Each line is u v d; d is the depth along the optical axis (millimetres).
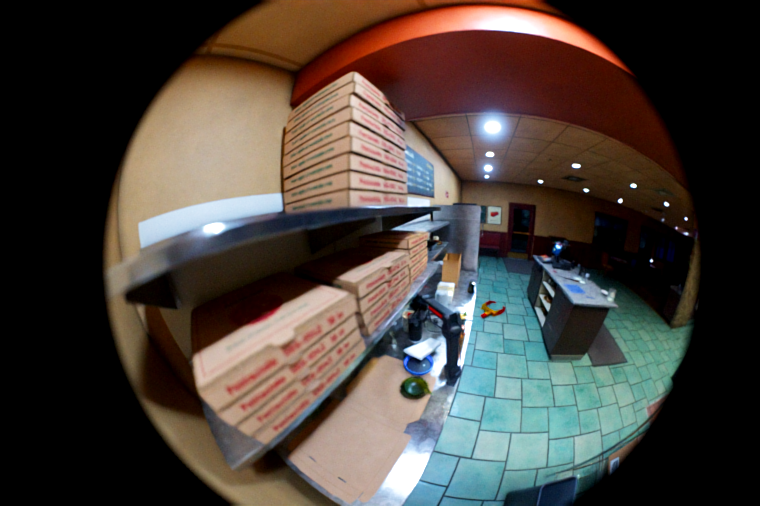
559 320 1507
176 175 156
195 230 270
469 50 221
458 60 284
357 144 384
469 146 2314
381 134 475
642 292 1703
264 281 494
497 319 2596
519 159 2483
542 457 418
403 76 407
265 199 522
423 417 599
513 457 562
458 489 414
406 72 381
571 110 311
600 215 3526
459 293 1812
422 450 425
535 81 261
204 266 324
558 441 482
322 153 409
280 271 593
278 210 589
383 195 549
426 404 672
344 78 299
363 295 510
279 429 182
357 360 458
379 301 597
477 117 1343
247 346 206
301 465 270
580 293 1346
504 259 5767
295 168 474
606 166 1160
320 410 598
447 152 2746
